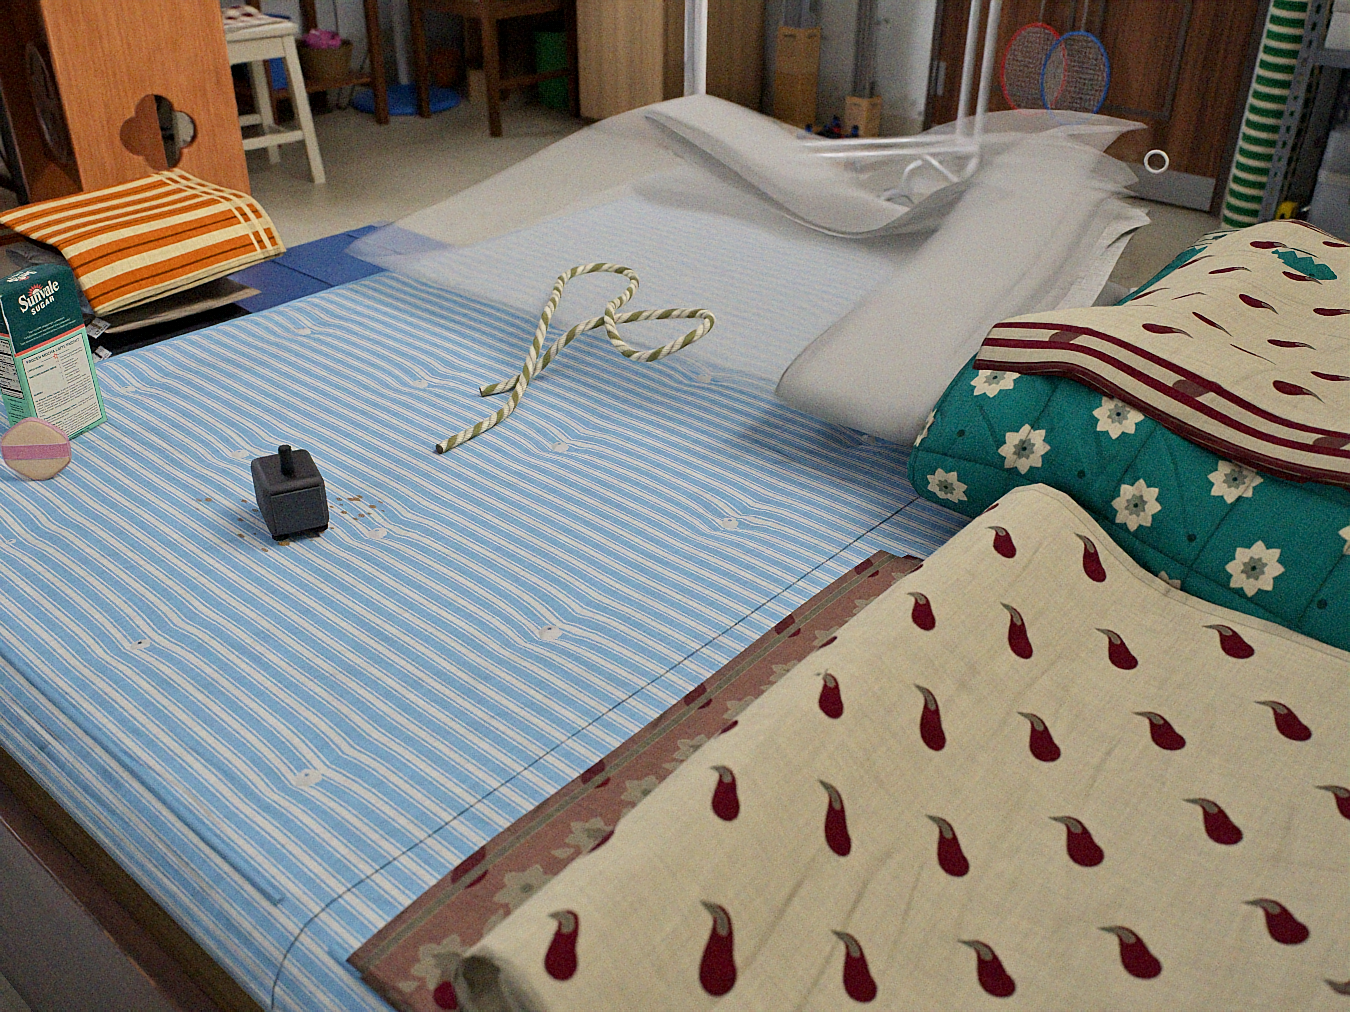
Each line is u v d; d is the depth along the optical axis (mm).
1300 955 682
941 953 728
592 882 667
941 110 4053
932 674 850
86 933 927
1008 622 908
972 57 3183
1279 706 868
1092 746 851
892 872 761
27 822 980
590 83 4268
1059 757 843
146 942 882
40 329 1269
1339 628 911
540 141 4265
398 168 3964
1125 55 3605
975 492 1107
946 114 4047
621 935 655
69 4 2197
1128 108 3651
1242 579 959
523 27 4796
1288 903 718
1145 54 3567
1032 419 1080
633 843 690
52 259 1797
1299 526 955
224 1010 864
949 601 892
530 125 4453
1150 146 3655
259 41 3568
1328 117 3318
